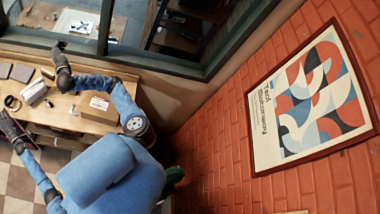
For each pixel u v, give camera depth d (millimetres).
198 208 1460
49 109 1108
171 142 2314
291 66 877
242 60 1237
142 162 715
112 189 629
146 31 2198
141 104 1718
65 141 1554
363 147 521
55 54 760
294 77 852
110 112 1171
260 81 1057
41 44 1040
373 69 519
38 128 1291
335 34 665
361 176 505
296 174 758
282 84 917
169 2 1448
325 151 638
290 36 912
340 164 588
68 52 1121
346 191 541
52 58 775
